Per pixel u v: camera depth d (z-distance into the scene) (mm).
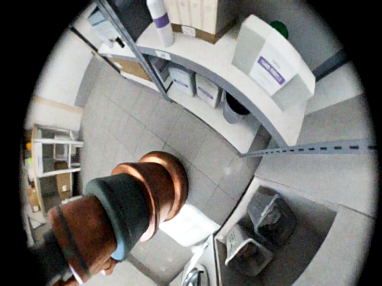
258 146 723
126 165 331
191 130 743
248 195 692
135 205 280
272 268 508
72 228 80
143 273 923
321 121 185
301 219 392
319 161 184
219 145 747
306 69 76
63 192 603
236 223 732
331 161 131
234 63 188
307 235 370
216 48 187
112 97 715
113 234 191
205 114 626
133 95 711
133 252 1011
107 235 168
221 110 614
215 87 408
